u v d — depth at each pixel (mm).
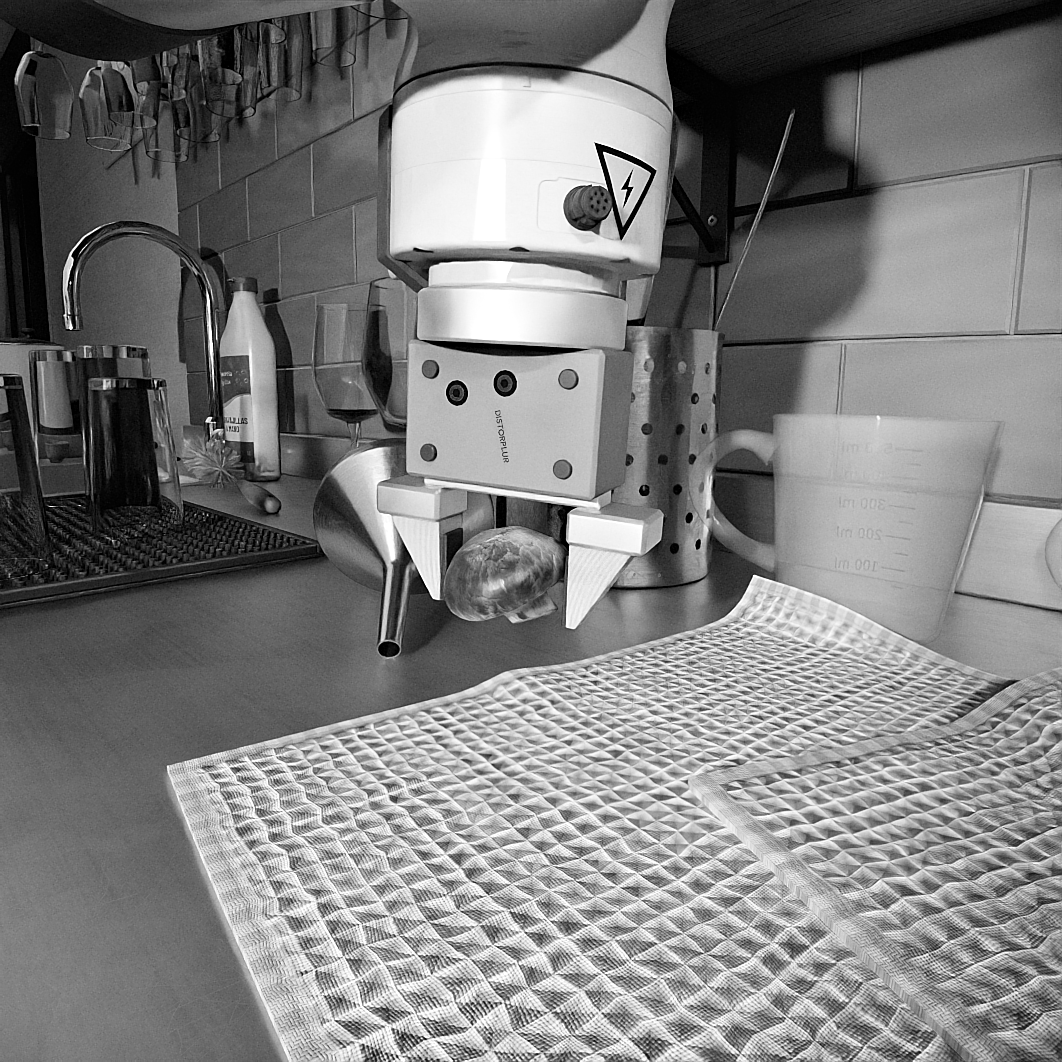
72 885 162
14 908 153
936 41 401
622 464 246
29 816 189
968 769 212
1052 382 387
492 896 160
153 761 221
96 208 1619
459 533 268
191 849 178
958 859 169
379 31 769
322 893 160
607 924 152
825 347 475
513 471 231
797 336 488
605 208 183
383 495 261
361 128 814
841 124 447
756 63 451
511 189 186
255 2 156
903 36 406
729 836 183
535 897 160
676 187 473
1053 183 373
